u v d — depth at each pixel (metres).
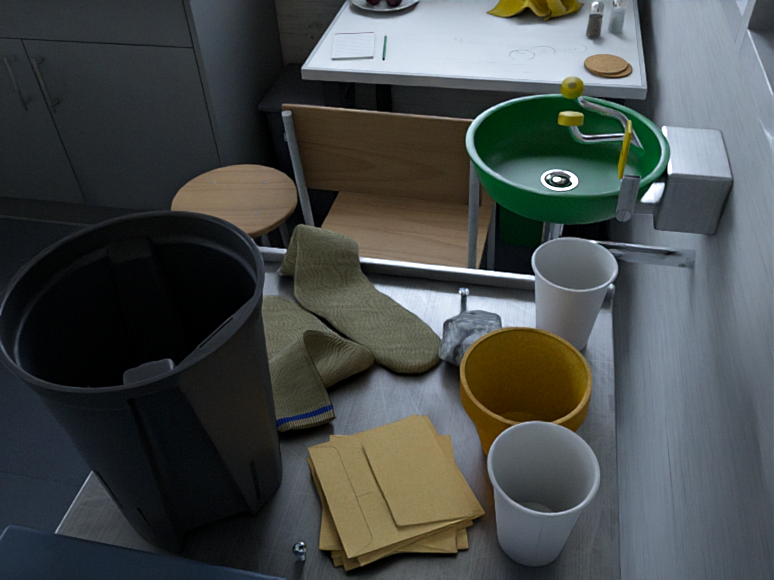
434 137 1.350
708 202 1.008
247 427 0.590
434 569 0.629
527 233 2.314
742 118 0.975
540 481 0.644
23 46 2.019
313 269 0.902
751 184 0.902
